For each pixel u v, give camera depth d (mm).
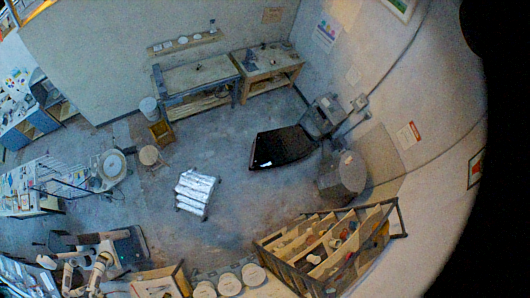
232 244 1989
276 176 2512
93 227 1951
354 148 2228
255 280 1239
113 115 2847
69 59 1609
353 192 1635
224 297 1227
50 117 2472
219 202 2321
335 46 2065
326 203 2219
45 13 979
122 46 1907
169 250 1915
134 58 2146
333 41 2060
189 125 2970
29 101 2035
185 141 2817
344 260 632
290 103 3238
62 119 2701
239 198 2350
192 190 1720
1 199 1081
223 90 2424
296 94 3361
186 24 2064
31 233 1488
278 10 2357
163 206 2264
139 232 1893
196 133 2894
